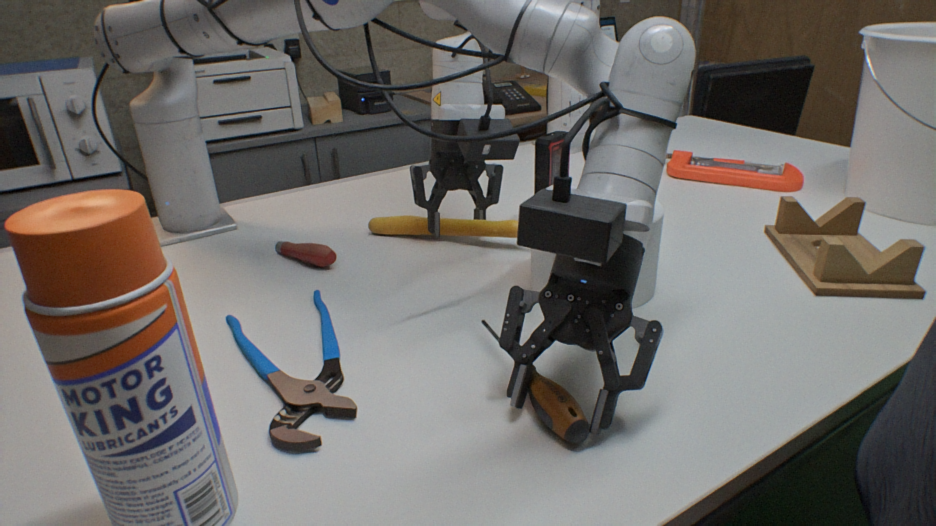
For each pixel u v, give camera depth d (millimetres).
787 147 1271
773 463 493
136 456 366
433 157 835
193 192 912
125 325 335
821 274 704
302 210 1026
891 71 844
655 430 508
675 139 1360
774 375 570
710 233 877
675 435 502
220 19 674
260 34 675
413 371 597
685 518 440
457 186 851
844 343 613
